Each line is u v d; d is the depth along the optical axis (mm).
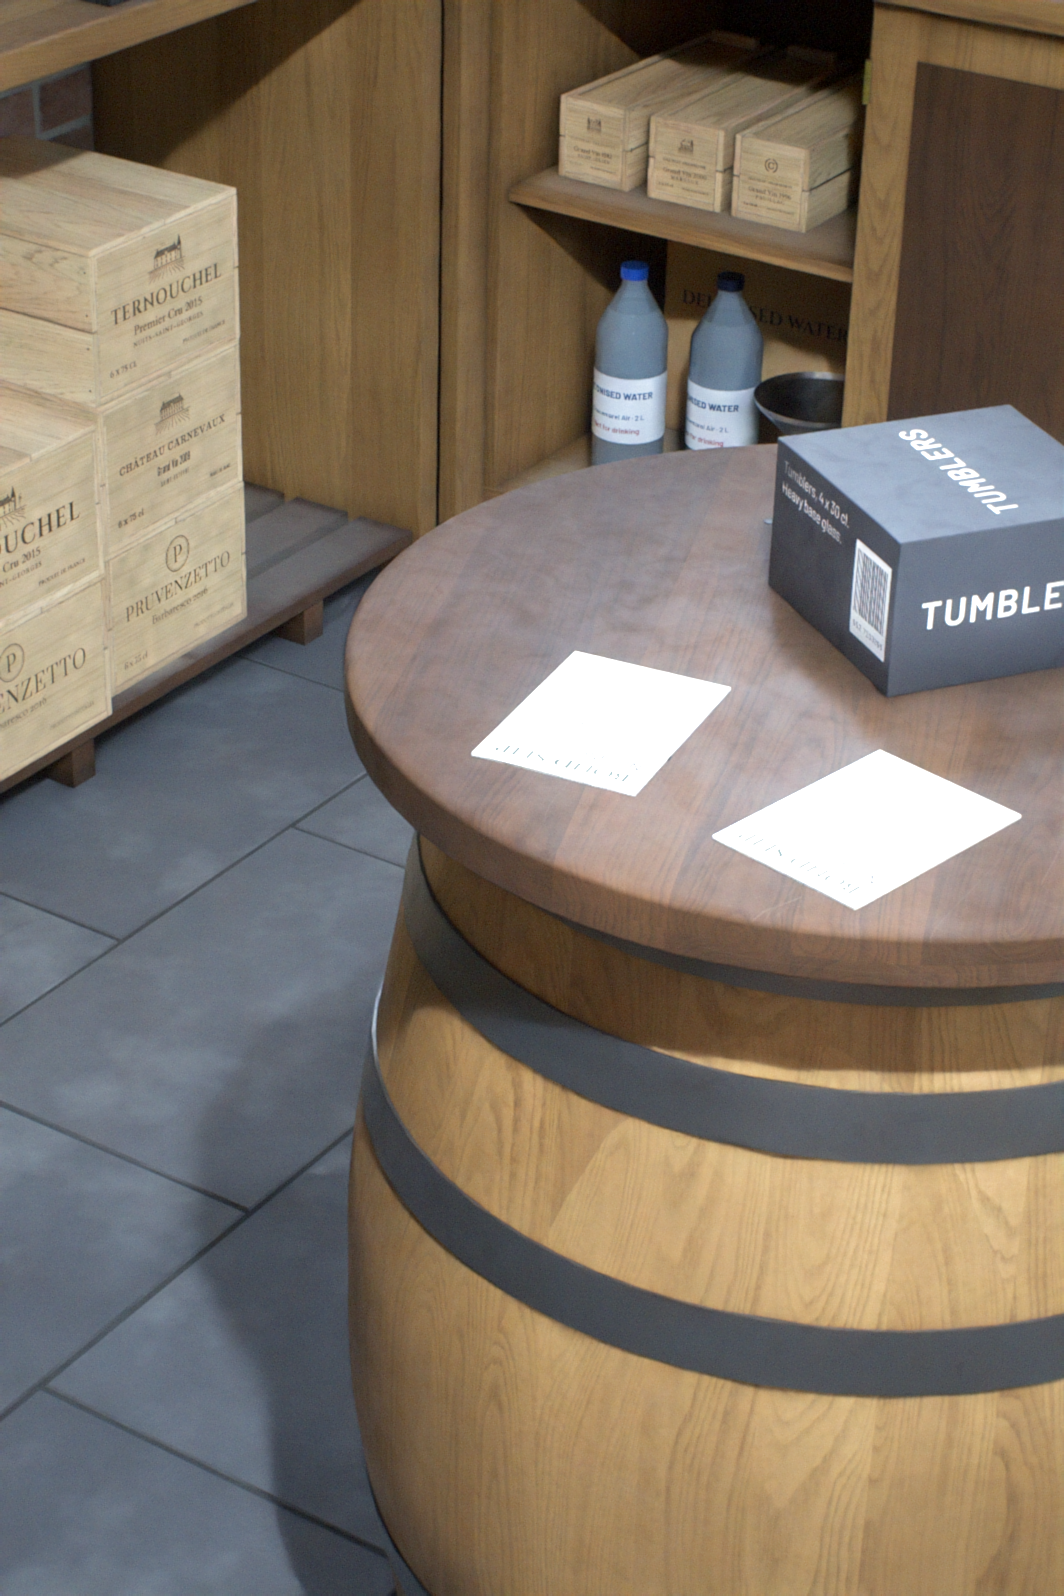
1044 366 3643
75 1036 3249
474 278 4037
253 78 4002
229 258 3686
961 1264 1857
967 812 1821
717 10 4331
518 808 1816
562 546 2123
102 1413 2750
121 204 3598
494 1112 1939
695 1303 1885
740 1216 1857
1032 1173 1846
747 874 1758
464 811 1815
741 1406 1899
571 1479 1970
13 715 3545
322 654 4005
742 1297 1875
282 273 4107
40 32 3228
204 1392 2774
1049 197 3553
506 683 1949
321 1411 2756
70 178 3672
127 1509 2644
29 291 3538
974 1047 1814
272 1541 2615
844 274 3789
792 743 1891
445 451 4132
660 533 2144
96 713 3678
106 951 3394
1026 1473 1918
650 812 1815
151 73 4091
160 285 3590
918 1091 1819
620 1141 1876
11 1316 2858
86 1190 3024
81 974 3350
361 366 4098
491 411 4145
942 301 3682
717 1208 1860
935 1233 1848
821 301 4165
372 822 3642
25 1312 2863
